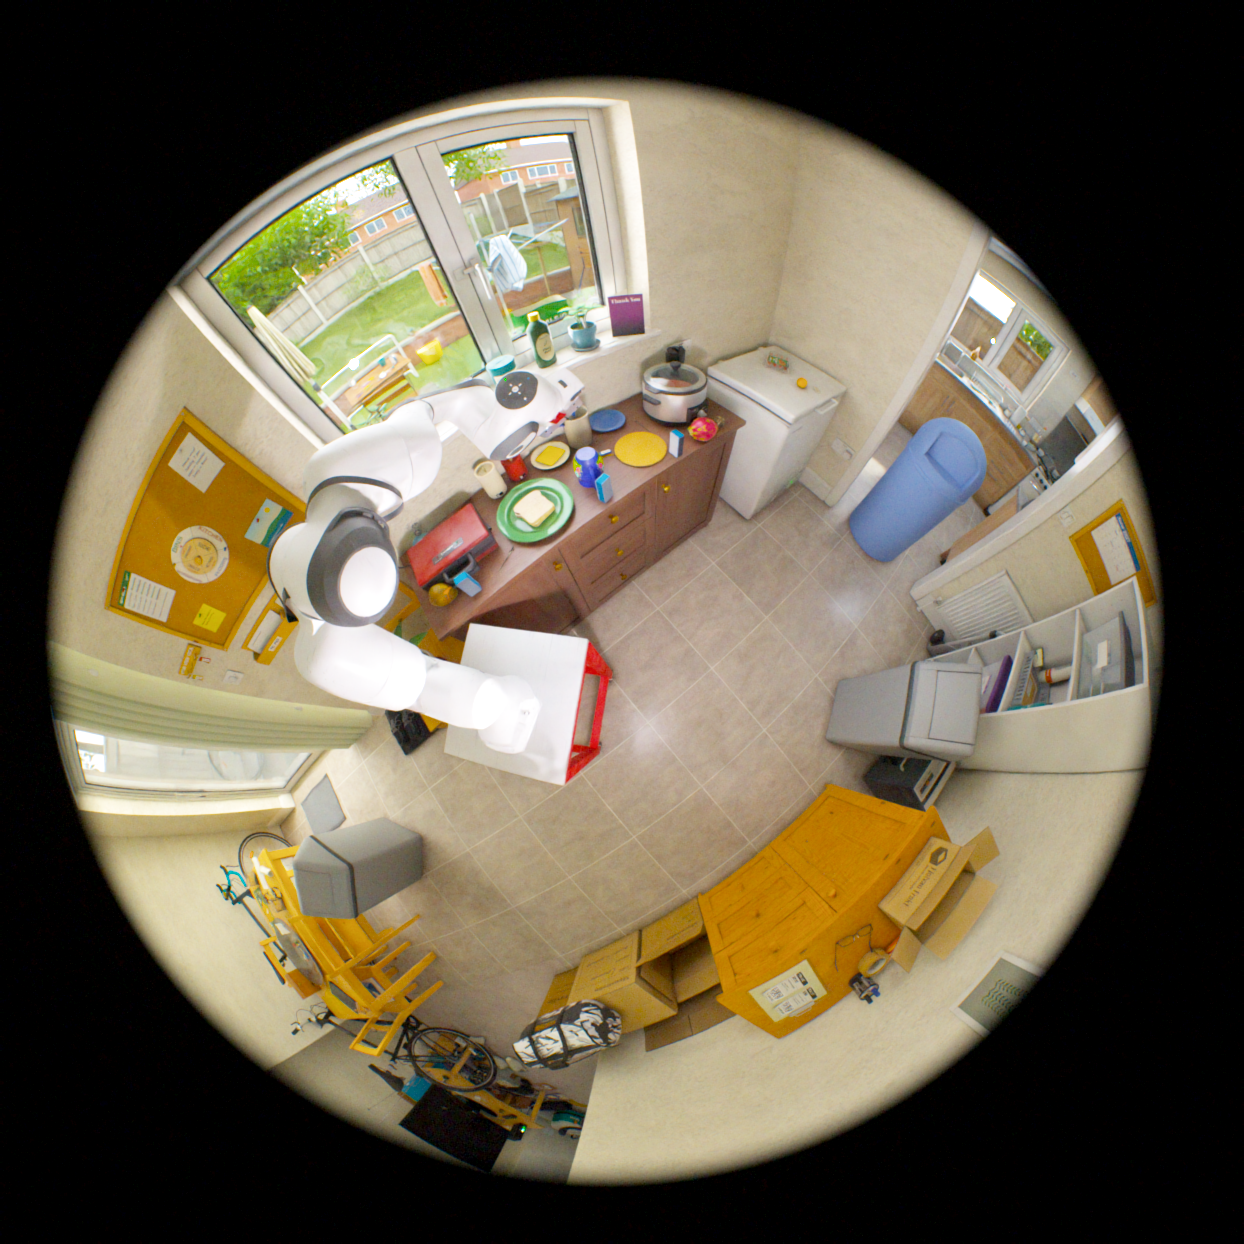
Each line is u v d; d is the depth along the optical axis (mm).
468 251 392
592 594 1476
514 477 1018
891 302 479
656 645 1650
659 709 1560
